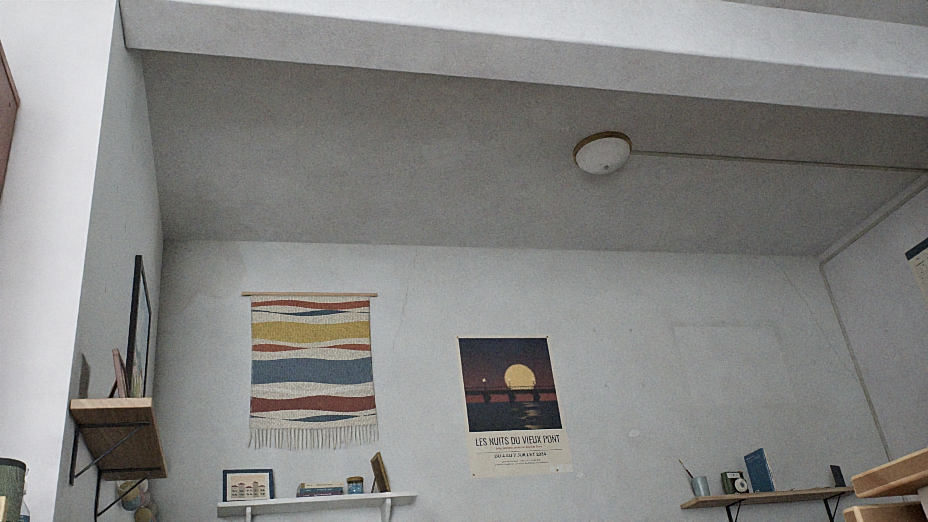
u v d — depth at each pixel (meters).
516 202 3.902
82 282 1.788
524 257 4.299
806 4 2.924
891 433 4.270
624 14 2.681
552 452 3.798
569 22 2.593
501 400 3.857
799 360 4.428
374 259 4.063
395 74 3.003
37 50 2.039
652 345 4.234
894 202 4.285
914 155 3.939
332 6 2.367
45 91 1.987
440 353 3.904
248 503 3.181
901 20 3.060
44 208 1.840
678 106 3.375
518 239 4.230
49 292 1.750
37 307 1.728
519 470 3.716
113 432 1.824
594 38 2.587
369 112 3.180
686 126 3.507
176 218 3.687
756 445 4.100
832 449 4.203
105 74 2.055
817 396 4.342
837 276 4.677
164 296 3.693
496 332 4.037
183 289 3.732
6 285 1.734
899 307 4.238
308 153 3.369
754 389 4.262
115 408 1.691
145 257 3.060
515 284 4.203
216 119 3.112
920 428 4.092
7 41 2.029
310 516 3.389
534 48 2.571
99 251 2.006
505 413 3.831
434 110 3.215
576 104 3.285
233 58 2.835
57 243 1.807
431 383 3.817
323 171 3.495
